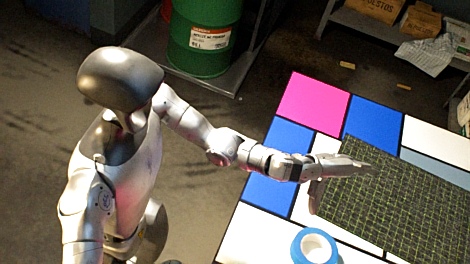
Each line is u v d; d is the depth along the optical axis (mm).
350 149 1458
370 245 1252
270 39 3024
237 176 2273
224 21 2379
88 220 781
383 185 1389
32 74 2447
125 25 2661
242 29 3029
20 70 2449
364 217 1302
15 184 2023
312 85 1626
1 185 2008
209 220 2089
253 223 1227
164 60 2701
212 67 2611
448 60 2896
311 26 3204
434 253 1268
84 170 833
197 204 2130
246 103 2607
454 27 3082
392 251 1247
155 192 2129
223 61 2630
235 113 2542
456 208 1385
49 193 2026
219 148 975
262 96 2667
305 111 1536
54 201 2006
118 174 846
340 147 1456
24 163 2098
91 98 752
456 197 1413
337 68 2961
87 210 781
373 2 2965
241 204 1258
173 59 2635
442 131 1599
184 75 2620
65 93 2406
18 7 2764
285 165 929
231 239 1185
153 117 949
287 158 937
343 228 1265
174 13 2440
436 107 2897
